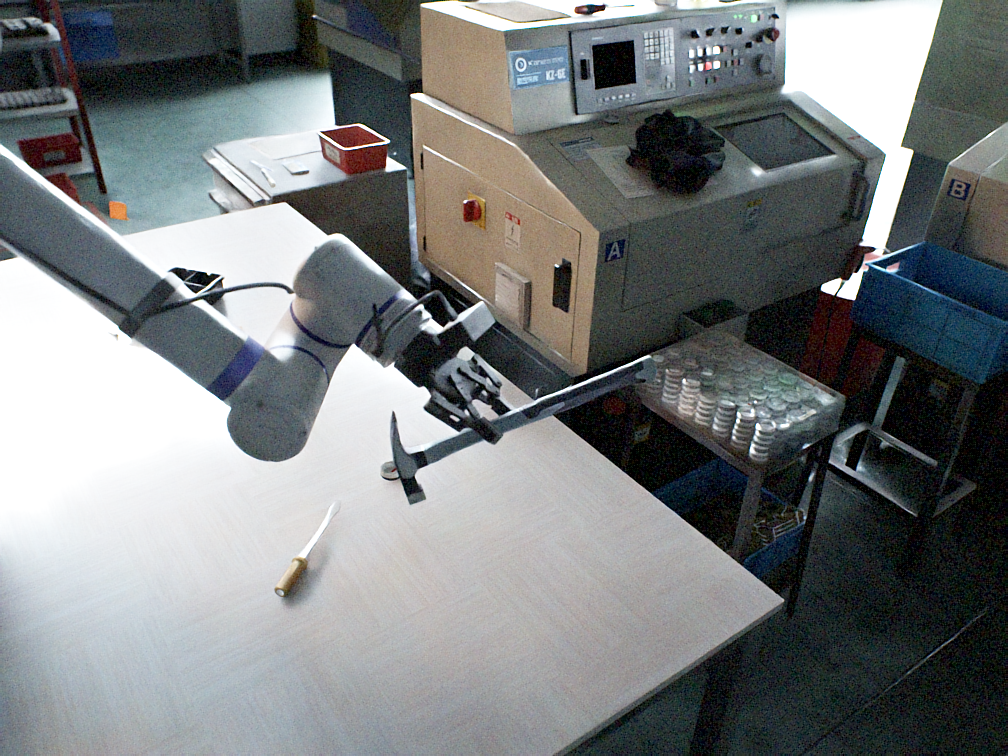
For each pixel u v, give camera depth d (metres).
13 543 1.317
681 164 2.090
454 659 1.150
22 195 0.887
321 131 2.831
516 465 1.504
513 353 2.505
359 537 1.344
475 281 2.505
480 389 1.113
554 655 1.159
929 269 2.405
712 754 1.436
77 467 1.474
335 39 5.334
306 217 2.680
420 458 1.075
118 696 1.091
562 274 2.108
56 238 0.901
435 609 1.223
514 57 2.116
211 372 0.983
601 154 2.163
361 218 2.797
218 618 1.201
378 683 1.116
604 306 2.076
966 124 3.629
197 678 1.116
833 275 2.628
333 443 1.547
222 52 7.327
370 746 1.039
